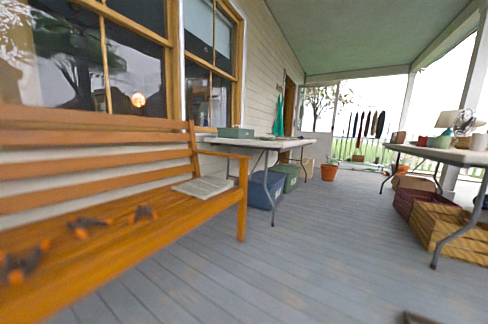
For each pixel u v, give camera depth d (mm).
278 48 2815
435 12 2200
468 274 943
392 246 1188
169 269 915
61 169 673
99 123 788
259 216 1559
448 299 789
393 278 910
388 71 3976
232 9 1688
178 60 1211
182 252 1051
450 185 2062
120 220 630
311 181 2830
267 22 2345
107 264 447
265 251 1097
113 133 837
